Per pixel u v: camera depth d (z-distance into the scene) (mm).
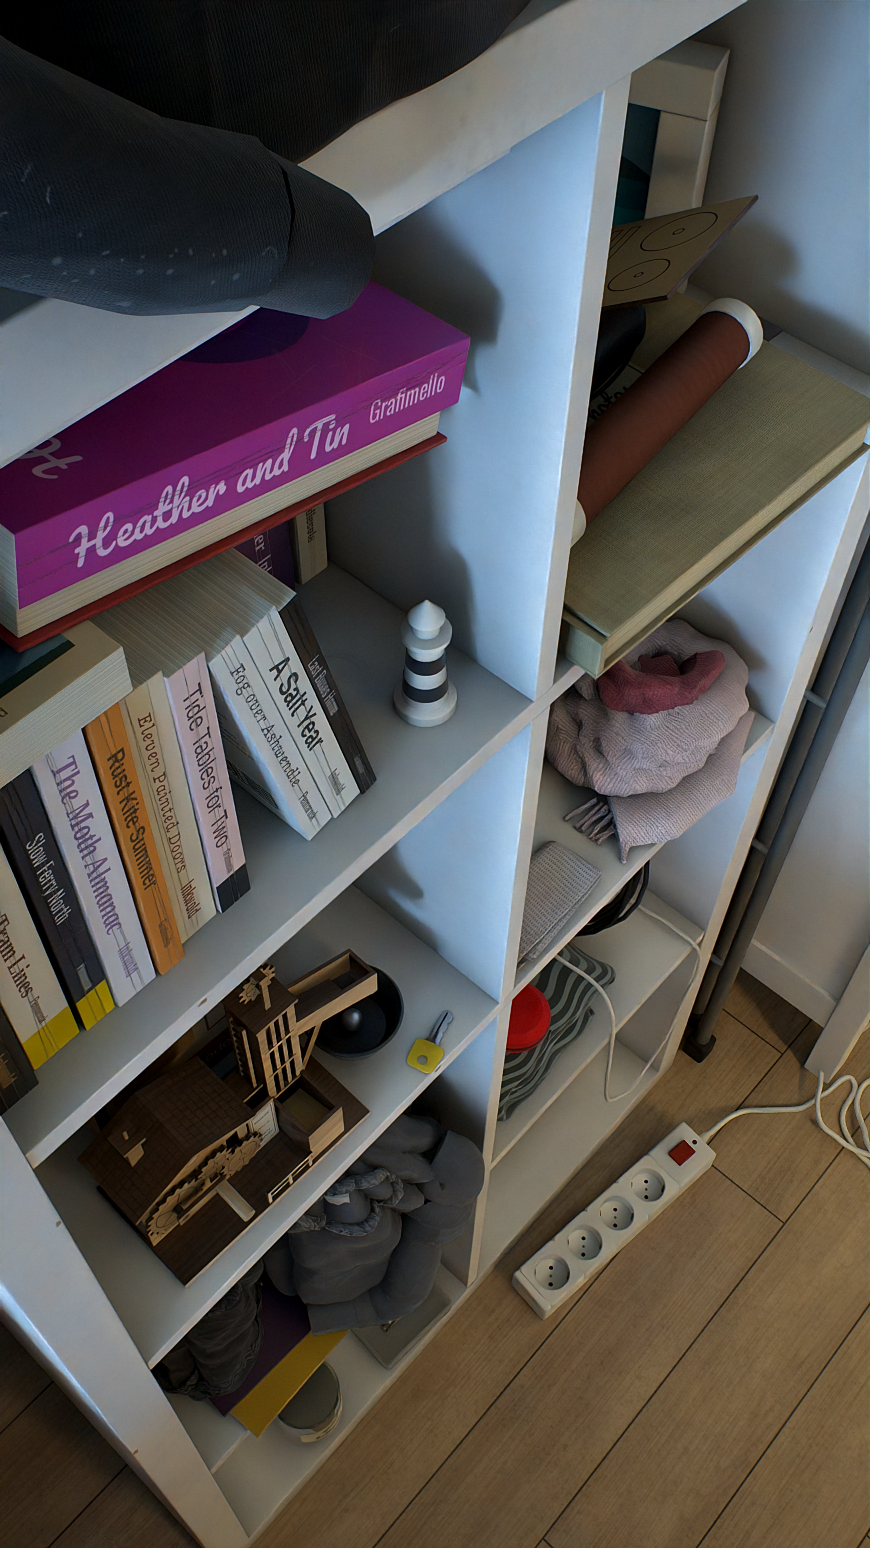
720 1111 1785
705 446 834
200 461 484
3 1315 1186
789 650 1136
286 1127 968
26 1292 688
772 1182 1732
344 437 540
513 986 1047
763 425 845
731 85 865
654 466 823
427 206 585
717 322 840
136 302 328
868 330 904
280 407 509
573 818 1143
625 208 925
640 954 1471
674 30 498
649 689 1101
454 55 410
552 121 514
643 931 1487
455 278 600
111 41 335
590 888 1096
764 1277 1666
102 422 486
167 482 477
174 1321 912
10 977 576
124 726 527
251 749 626
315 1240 1149
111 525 468
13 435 372
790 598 1099
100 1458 1544
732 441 837
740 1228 1699
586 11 454
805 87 832
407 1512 1517
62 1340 759
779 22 819
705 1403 1584
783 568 1085
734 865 1401
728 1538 1506
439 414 605
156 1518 1510
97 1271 930
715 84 833
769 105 855
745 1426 1571
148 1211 877
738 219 829
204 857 646
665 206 901
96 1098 632
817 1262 1676
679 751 1103
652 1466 1546
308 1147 955
